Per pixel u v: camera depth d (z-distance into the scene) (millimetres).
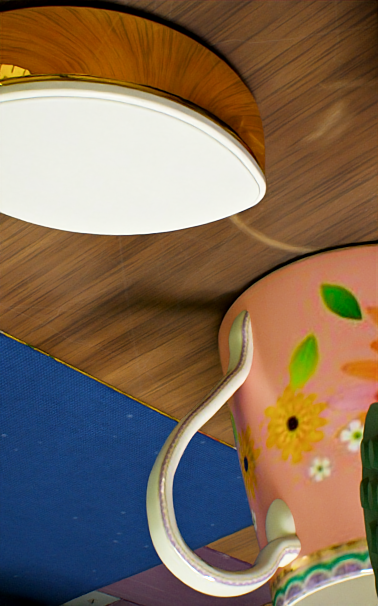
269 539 306
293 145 294
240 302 342
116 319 353
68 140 246
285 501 308
